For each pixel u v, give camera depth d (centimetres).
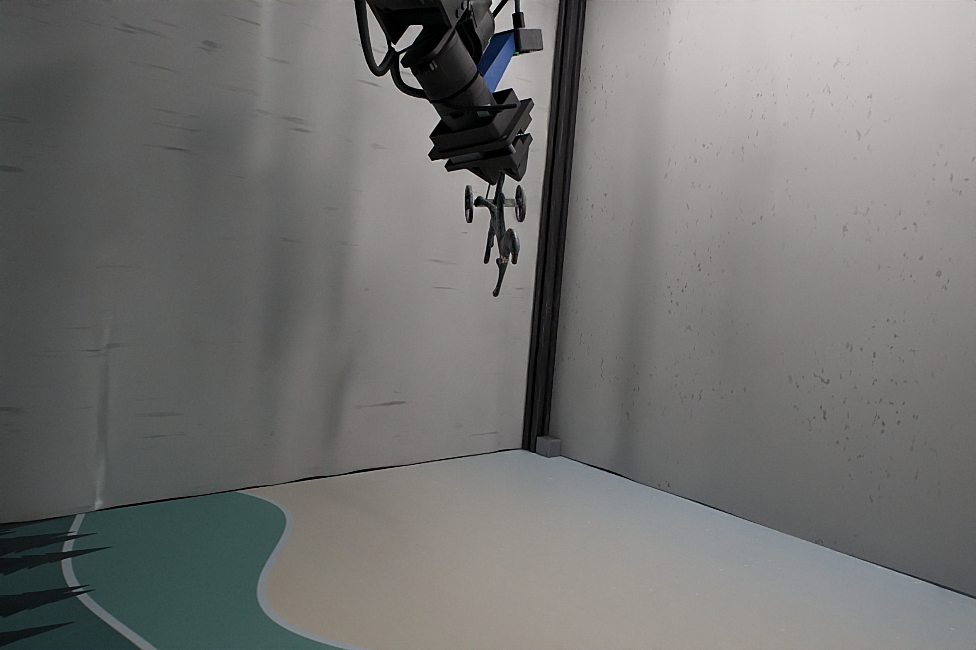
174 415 83.0
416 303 102.3
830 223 84.6
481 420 112.9
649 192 104.1
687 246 99.4
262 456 90.2
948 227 75.9
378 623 59.2
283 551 71.7
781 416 88.9
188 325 82.8
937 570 76.7
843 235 83.5
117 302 77.6
